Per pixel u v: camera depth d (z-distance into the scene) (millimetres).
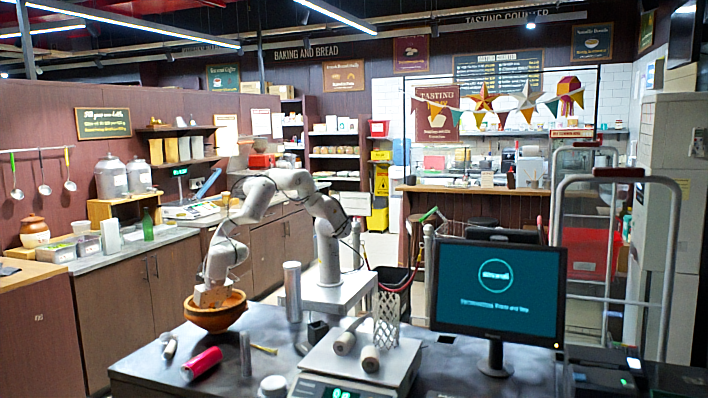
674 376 1349
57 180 3136
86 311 2714
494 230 1393
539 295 1245
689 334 2671
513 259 1276
